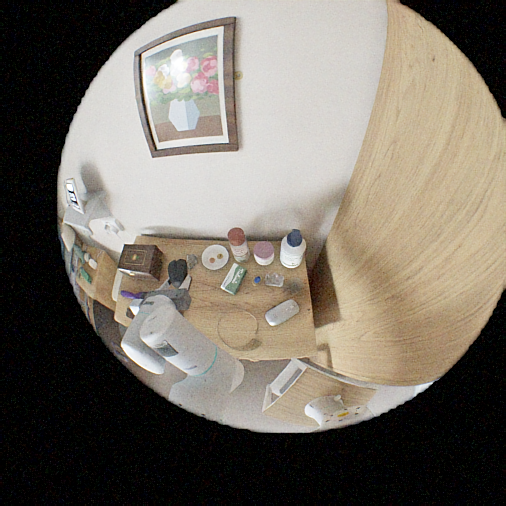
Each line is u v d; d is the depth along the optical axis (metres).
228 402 0.572
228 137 0.379
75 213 0.322
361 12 0.175
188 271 0.562
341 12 0.185
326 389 0.398
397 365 0.186
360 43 0.242
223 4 0.151
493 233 0.088
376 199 0.361
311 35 0.236
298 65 0.288
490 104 0.055
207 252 0.613
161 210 0.556
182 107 0.315
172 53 0.213
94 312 0.626
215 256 0.614
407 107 0.229
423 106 0.191
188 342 0.187
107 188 0.439
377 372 0.233
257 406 0.586
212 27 0.189
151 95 0.271
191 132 0.365
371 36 0.224
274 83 0.315
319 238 0.751
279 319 0.465
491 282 0.071
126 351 0.111
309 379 0.441
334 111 0.368
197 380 0.156
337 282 0.574
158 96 0.279
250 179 0.497
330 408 0.251
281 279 0.584
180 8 0.112
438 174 0.187
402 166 0.269
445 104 0.144
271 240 0.733
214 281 0.551
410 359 0.162
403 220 0.270
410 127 0.233
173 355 0.156
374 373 0.242
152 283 0.494
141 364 0.119
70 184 0.247
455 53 0.065
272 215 0.617
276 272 0.602
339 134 0.413
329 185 0.536
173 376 0.620
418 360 0.142
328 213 0.633
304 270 0.614
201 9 0.145
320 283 0.783
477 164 0.114
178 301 0.342
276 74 0.300
